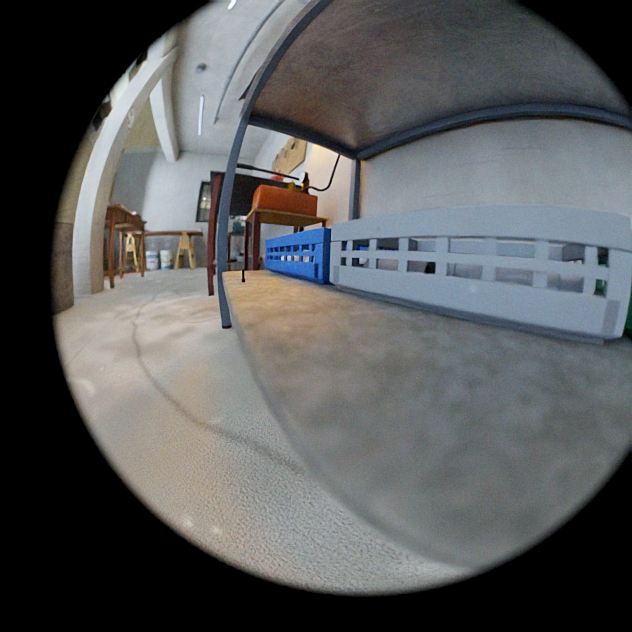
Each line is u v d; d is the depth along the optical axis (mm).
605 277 60
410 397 65
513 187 421
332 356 97
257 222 698
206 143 2296
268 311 166
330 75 333
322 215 1177
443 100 404
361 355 100
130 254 1742
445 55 216
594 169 192
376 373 83
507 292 126
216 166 2913
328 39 193
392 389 71
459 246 397
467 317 164
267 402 74
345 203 1000
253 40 577
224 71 866
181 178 2374
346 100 456
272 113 476
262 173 2630
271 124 517
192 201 2709
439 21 107
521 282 142
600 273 64
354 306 207
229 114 1758
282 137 1951
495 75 222
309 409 56
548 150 301
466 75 267
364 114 535
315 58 257
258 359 84
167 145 1506
